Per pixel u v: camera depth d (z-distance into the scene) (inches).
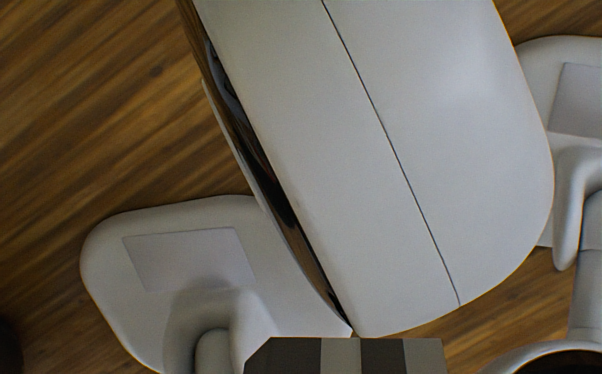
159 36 14.45
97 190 15.85
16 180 15.90
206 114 15.00
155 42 14.51
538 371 12.67
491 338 16.55
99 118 15.21
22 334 17.46
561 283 15.88
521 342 16.53
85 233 16.28
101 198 15.92
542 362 12.72
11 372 17.01
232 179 15.52
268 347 5.23
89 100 15.07
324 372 5.00
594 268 14.06
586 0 13.60
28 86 15.05
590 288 14.01
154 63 14.67
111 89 14.95
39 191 15.96
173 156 15.41
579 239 14.28
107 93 14.99
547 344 12.84
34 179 15.86
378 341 5.29
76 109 15.17
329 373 4.99
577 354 12.80
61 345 17.50
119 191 15.82
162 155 15.42
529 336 16.45
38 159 15.67
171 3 14.19
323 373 4.99
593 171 14.26
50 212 16.14
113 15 14.36
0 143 15.59
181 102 14.94
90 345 17.44
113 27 14.45
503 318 16.32
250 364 5.25
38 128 15.40
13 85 15.07
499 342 16.57
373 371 5.01
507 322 16.36
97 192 15.87
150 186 15.72
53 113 15.24
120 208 15.98
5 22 14.57
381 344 5.26
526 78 13.94
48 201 16.04
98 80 14.89
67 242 16.40
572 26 13.80
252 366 5.20
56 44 14.67
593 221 14.21
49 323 17.28
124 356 17.49
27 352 17.65
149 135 15.27
